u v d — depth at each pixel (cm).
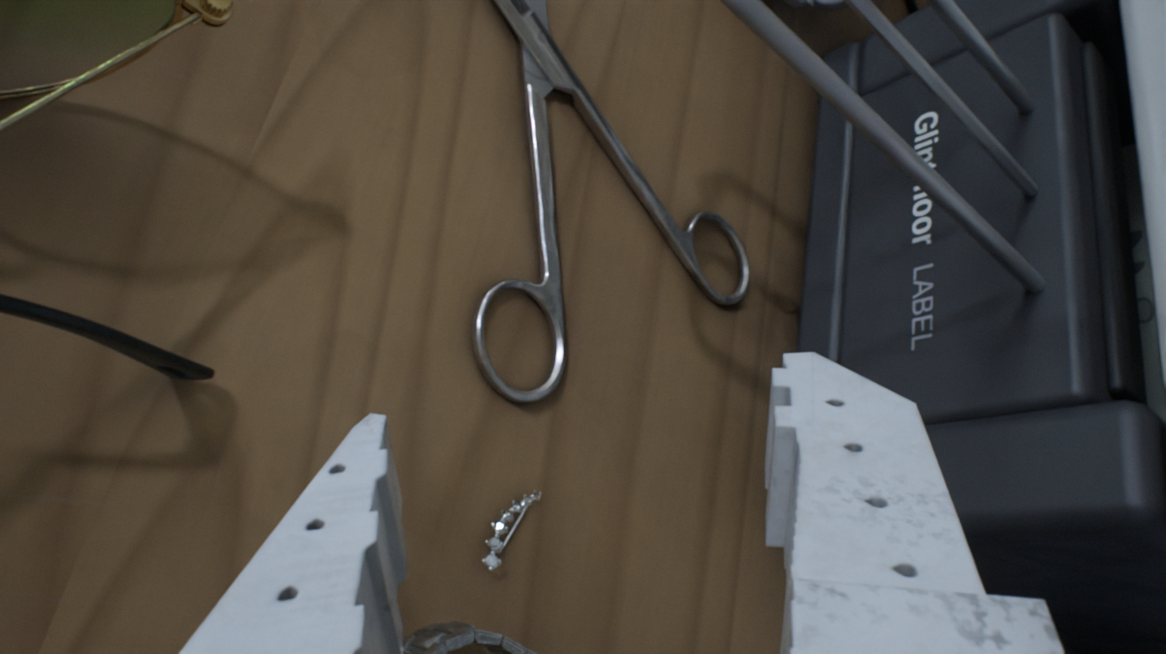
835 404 10.3
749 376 26.7
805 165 31.5
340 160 18.9
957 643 5.5
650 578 22.3
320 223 18.2
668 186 26.1
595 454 21.9
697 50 28.6
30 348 14.2
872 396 10.3
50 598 13.7
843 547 7.7
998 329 22.5
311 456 17.0
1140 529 18.4
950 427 22.5
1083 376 20.4
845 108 17.3
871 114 17.6
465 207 20.9
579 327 22.5
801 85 32.6
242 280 16.9
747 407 26.3
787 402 10.7
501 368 20.6
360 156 19.2
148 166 16.1
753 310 27.6
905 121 28.1
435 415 19.1
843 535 7.9
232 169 17.2
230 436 16.1
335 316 18.0
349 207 18.8
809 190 31.3
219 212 16.9
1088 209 22.9
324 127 18.8
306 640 7.2
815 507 8.3
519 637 19.3
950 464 21.9
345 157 19.0
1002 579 24.6
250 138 17.6
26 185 14.7
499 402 20.3
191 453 15.6
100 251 15.3
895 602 5.9
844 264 27.7
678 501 23.5
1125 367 21.0
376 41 20.2
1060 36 25.0
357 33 19.9
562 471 21.1
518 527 19.9
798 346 27.7
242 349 16.6
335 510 8.9
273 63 18.3
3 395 13.8
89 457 14.5
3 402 13.8
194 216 16.5
